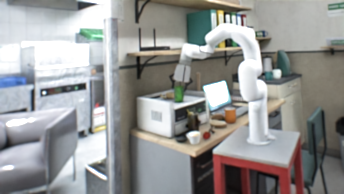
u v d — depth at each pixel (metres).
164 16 1.907
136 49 1.680
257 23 3.185
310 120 1.357
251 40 1.211
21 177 1.725
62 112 2.345
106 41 1.570
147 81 1.734
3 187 1.691
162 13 1.892
